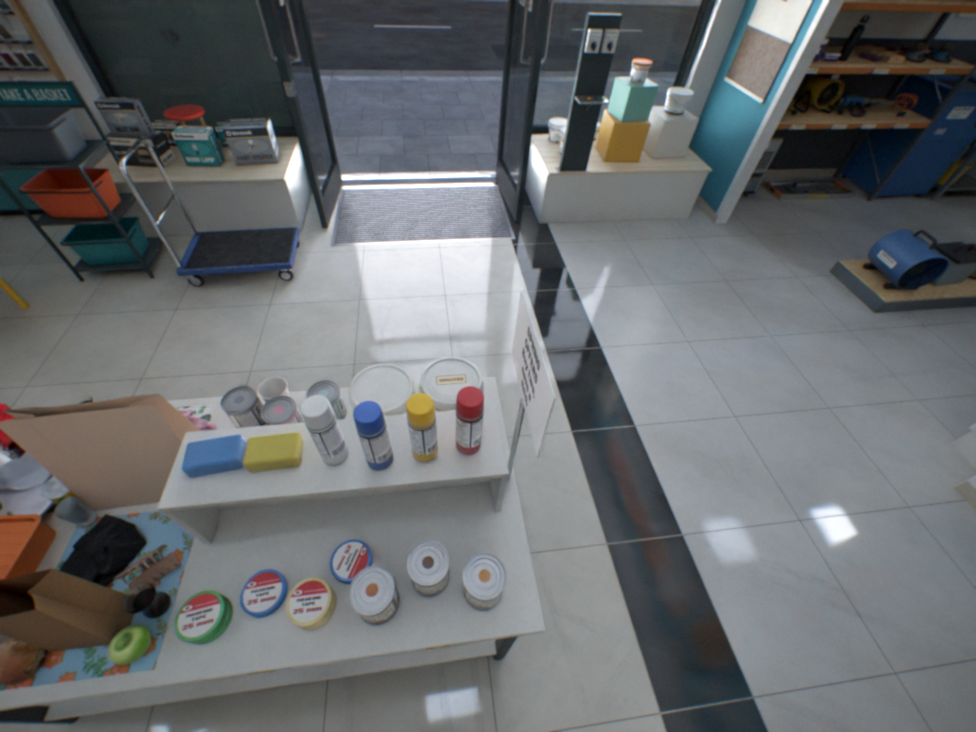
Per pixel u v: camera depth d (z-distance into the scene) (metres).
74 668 0.941
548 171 3.362
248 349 2.619
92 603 0.911
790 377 2.636
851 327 2.965
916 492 2.154
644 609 1.758
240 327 2.741
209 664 0.956
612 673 1.611
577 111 3.043
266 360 2.566
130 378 2.439
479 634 1.014
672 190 3.626
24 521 1.088
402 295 3.009
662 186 3.586
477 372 1.343
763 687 1.600
